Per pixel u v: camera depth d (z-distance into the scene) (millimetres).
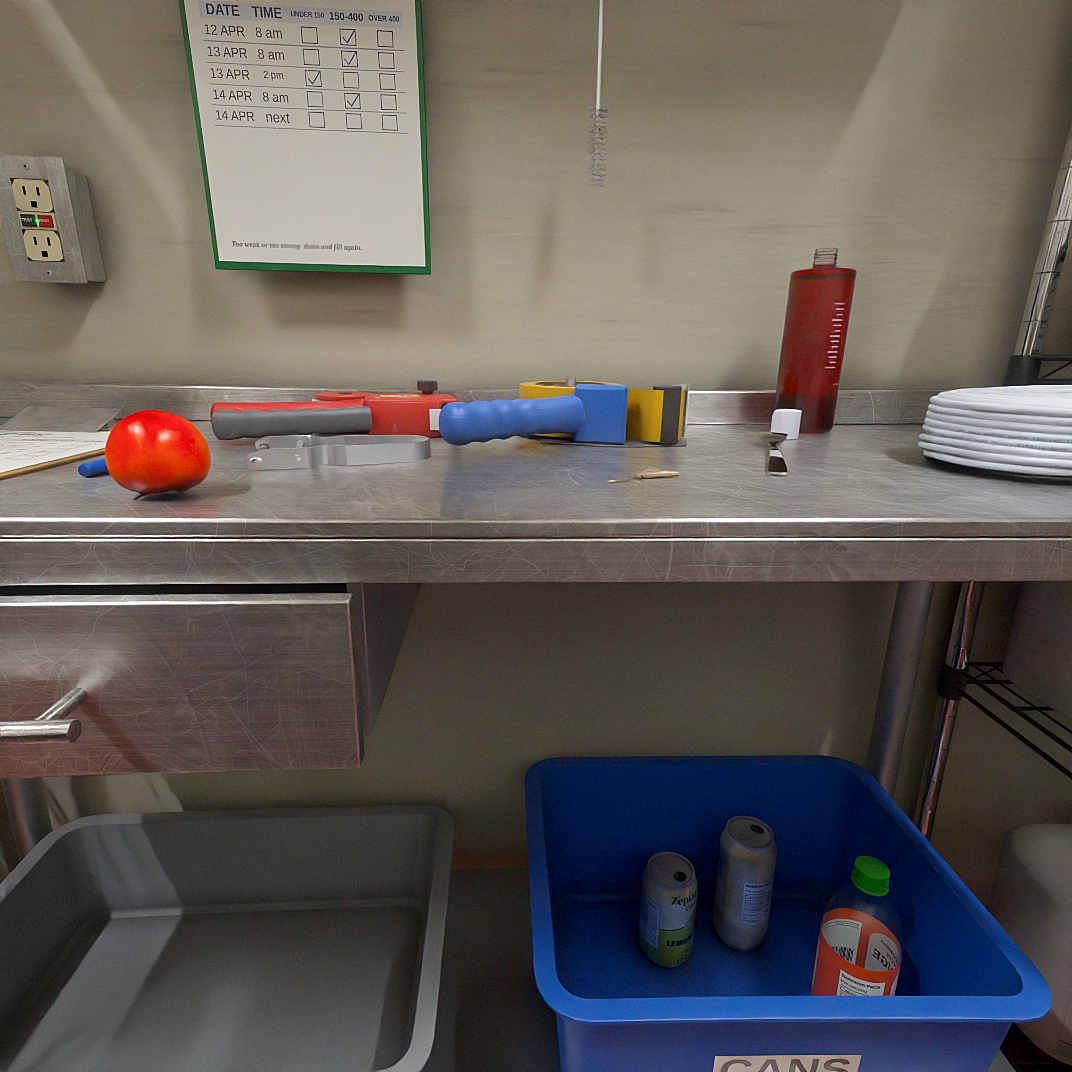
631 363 816
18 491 439
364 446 538
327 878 914
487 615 906
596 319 800
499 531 392
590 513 403
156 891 906
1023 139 764
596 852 921
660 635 925
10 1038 759
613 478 504
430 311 790
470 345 802
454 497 439
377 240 726
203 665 392
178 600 382
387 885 919
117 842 893
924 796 977
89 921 894
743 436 723
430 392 743
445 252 772
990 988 653
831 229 782
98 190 742
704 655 937
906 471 539
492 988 812
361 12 669
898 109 750
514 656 926
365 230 723
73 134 726
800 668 949
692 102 739
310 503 419
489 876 973
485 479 496
